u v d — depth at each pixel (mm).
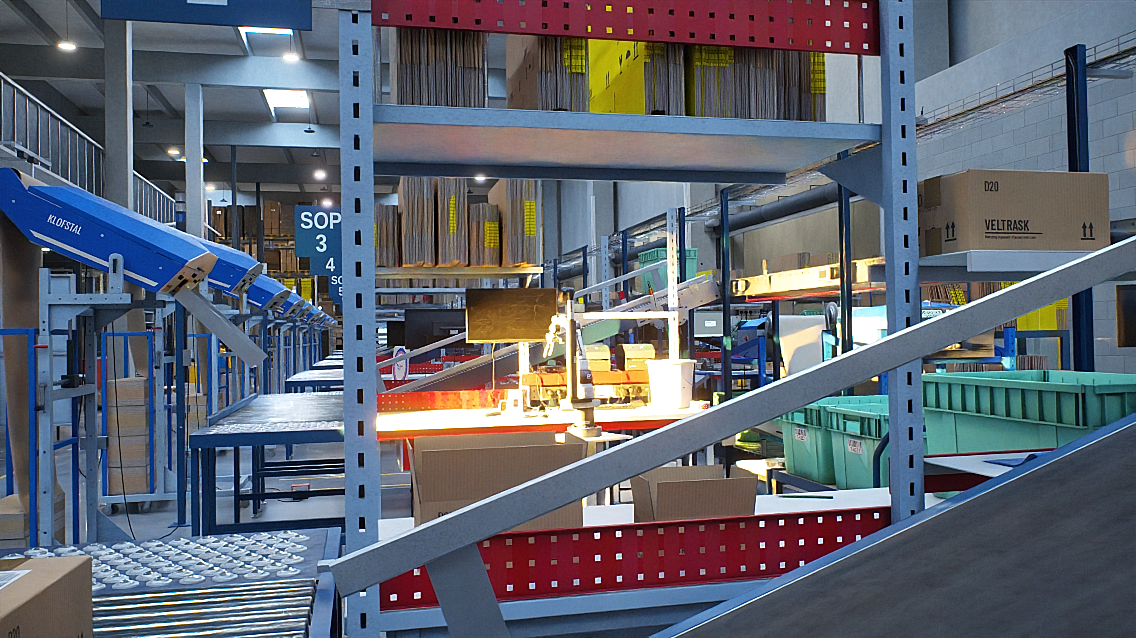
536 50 1564
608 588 1549
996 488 1105
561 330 6110
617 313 5527
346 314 1418
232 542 2034
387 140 1727
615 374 5652
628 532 1559
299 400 6525
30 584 1102
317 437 4505
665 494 1678
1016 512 1020
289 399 6678
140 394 7156
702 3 1610
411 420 4801
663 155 1922
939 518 1076
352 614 1411
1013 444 2065
